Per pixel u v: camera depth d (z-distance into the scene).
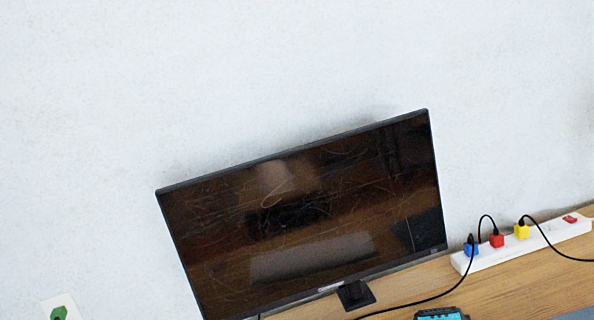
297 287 0.991
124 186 1.068
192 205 0.885
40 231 1.061
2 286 1.082
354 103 1.121
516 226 1.189
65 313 1.107
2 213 1.031
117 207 1.080
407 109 1.155
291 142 1.119
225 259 0.935
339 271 1.001
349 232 0.976
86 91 0.988
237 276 0.953
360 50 1.084
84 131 1.013
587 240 1.183
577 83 1.233
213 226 0.908
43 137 0.999
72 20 0.941
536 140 1.262
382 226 0.988
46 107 0.982
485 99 1.191
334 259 0.989
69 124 1.002
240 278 0.956
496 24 1.134
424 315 1.040
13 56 0.940
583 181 1.339
